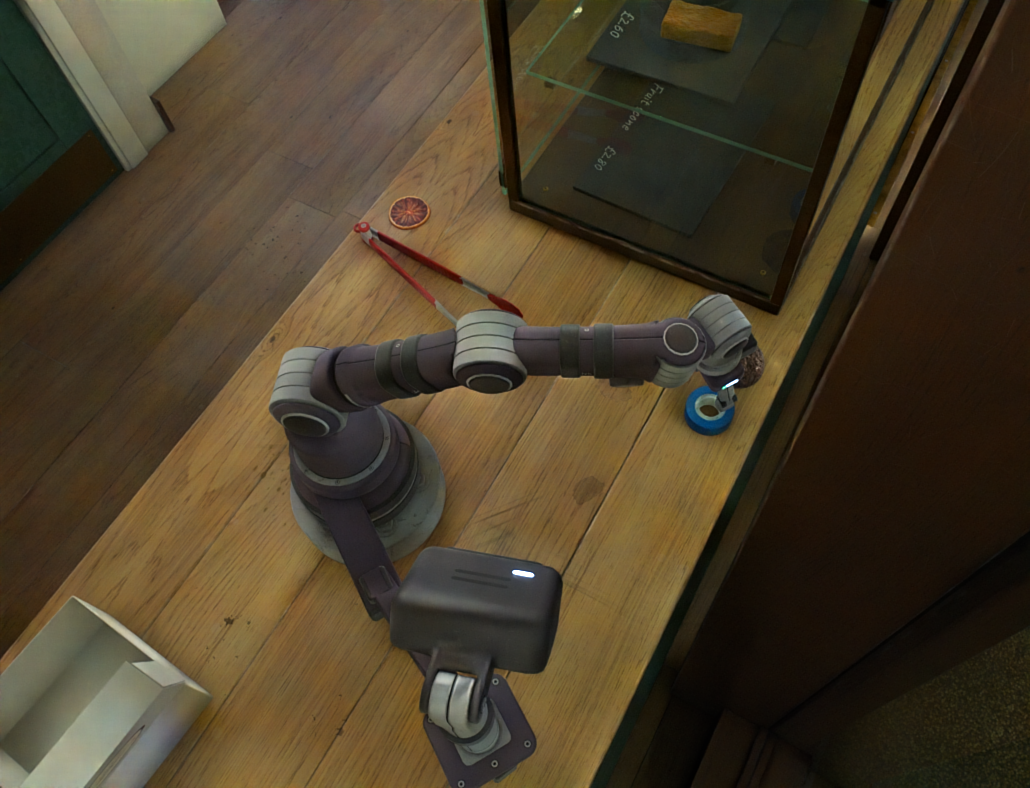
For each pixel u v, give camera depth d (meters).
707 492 0.979
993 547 0.691
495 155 1.255
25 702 0.888
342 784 0.847
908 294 0.514
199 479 1.020
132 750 0.804
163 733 0.839
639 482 0.989
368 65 2.731
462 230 1.188
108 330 2.270
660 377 0.671
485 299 1.128
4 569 1.953
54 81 2.226
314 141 2.576
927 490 0.673
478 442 1.025
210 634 0.928
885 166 1.258
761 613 1.091
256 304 2.286
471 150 1.263
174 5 2.652
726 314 0.671
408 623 0.474
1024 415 0.548
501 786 0.839
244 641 0.922
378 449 0.848
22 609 1.904
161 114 2.561
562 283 1.135
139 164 2.566
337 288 1.150
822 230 1.156
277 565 0.962
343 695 0.889
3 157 2.194
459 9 2.843
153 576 0.964
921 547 0.750
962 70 1.717
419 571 0.498
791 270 1.008
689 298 1.112
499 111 1.044
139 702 0.667
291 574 0.956
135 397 2.162
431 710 0.453
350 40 2.795
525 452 1.015
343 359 0.718
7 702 0.864
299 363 0.751
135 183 2.528
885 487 0.701
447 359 0.673
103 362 2.220
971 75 0.413
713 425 0.999
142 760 0.829
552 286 1.133
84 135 2.370
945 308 0.508
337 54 2.765
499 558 0.520
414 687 0.889
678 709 1.729
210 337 2.241
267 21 2.865
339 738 0.868
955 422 0.588
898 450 0.649
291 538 0.977
